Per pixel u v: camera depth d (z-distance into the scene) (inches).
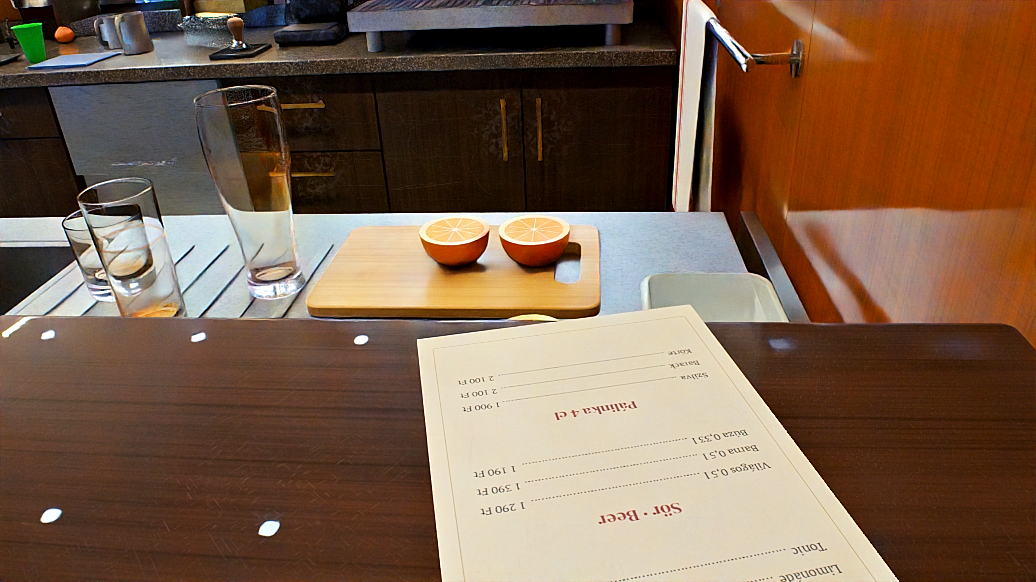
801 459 10.72
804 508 9.88
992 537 9.30
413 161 81.18
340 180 83.03
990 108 15.89
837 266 26.16
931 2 18.65
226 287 31.65
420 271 30.98
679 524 9.75
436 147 80.16
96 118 81.67
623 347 13.53
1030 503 9.76
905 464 10.57
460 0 76.70
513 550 9.49
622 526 9.77
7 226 39.13
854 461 10.69
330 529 9.99
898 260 20.90
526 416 11.89
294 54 78.51
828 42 27.00
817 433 11.27
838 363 12.86
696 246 33.20
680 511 9.95
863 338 13.51
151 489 10.79
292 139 81.09
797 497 10.06
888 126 21.57
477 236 30.24
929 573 8.88
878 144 22.35
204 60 78.40
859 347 13.26
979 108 16.37
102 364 13.82
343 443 11.56
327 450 11.43
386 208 84.27
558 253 30.12
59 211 88.15
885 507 9.87
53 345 14.50
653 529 9.70
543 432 11.53
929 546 9.24
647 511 9.98
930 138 18.84
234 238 36.21
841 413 11.66
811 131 29.23
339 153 81.44
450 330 14.39
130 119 81.40
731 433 11.30
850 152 24.81
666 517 9.87
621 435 11.38
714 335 13.83
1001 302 15.49
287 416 12.22
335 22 84.80
